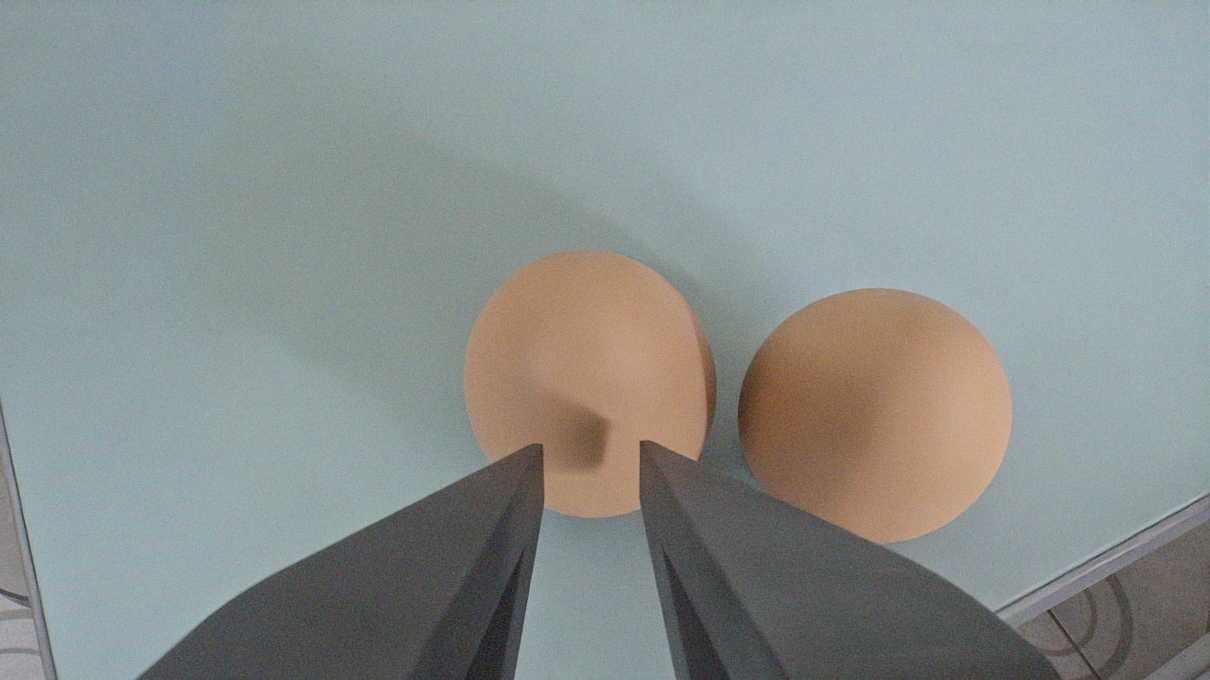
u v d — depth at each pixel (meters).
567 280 0.145
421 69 0.247
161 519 0.183
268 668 0.074
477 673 0.114
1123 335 0.209
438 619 0.083
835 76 0.249
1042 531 0.185
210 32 0.253
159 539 0.181
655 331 0.147
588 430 0.147
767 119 0.240
